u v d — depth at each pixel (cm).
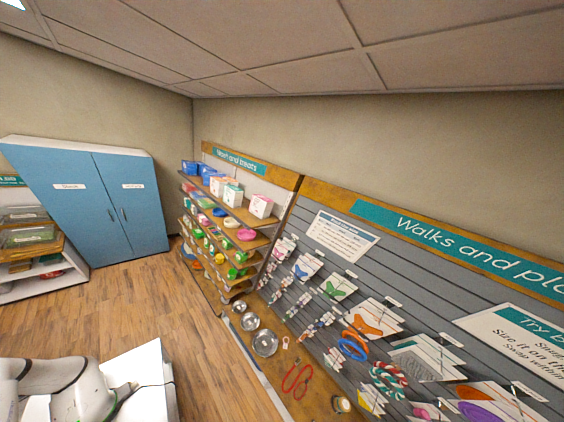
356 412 109.2
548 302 44.2
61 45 98.3
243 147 132.0
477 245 50.8
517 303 48.8
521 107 42.0
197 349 147.6
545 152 41.3
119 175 147.3
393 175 65.2
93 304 162.1
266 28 42.1
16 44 103.4
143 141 173.4
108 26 61.3
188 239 218.1
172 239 276.7
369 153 69.2
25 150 107.7
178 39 58.5
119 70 129.1
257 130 115.0
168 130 180.3
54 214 137.6
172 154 198.3
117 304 166.9
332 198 82.3
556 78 35.9
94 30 67.7
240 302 161.2
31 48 107.1
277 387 111.9
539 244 45.3
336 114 74.7
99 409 57.8
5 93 111.6
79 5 52.1
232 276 137.3
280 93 90.2
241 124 126.2
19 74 110.2
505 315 50.8
